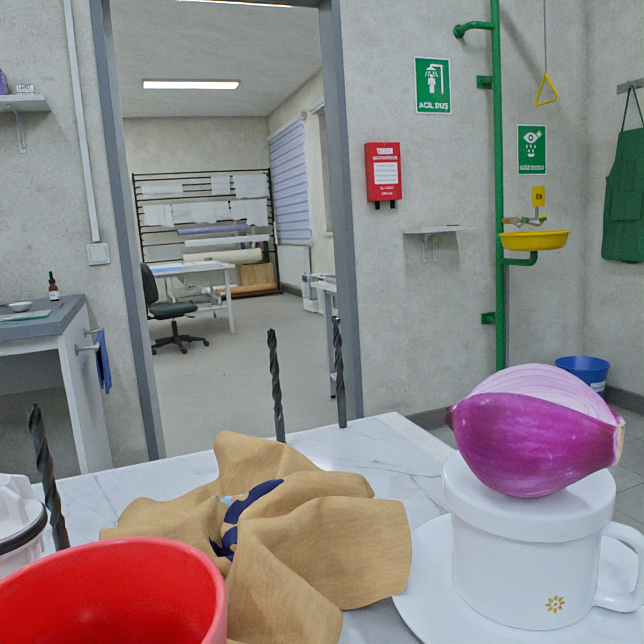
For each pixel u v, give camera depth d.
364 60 2.255
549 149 2.687
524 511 0.235
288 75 6.331
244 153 8.552
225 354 4.658
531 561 0.240
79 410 1.431
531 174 2.666
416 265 2.515
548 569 0.240
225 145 8.423
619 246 2.618
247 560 0.270
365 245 2.403
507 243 2.289
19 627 0.205
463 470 0.279
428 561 0.310
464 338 2.687
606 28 2.534
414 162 2.422
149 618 0.231
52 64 1.839
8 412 1.980
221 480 0.419
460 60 2.420
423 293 2.555
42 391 2.013
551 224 2.771
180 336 4.989
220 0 2.223
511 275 2.729
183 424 3.000
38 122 1.856
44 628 0.214
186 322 6.510
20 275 1.920
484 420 0.224
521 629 0.250
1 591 0.201
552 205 2.753
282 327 5.738
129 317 2.079
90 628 0.226
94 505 0.450
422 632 0.251
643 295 2.573
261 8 4.294
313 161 6.831
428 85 2.378
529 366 0.264
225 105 7.617
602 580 0.280
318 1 2.235
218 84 6.365
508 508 0.239
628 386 2.728
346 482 0.341
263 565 0.268
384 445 0.537
